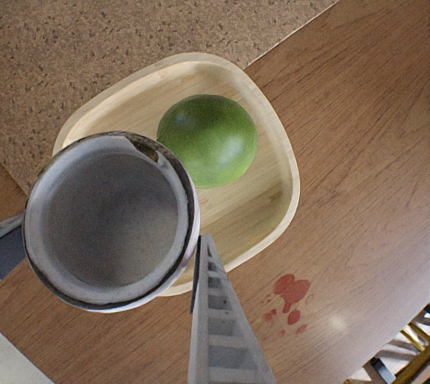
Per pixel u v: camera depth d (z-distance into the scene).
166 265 0.078
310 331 0.291
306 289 0.285
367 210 0.285
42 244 0.080
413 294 0.301
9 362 0.393
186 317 0.276
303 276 0.284
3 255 0.072
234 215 0.208
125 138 0.087
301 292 0.285
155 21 0.246
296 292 0.284
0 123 0.240
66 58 0.241
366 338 0.299
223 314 0.058
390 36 0.272
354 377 1.156
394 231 0.291
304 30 0.263
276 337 0.287
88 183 0.107
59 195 0.092
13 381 0.396
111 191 0.122
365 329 0.298
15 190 0.250
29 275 0.258
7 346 0.391
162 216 0.120
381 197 0.285
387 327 0.301
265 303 0.283
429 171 0.289
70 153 0.086
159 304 0.272
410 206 0.290
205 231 0.207
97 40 0.243
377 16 0.269
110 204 0.121
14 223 0.079
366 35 0.270
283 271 0.281
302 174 0.275
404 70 0.277
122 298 0.074
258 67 0.262
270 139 0.205
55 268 0.078
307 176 0.276
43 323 0.263
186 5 0.248
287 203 0.203
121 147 0.090
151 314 0.273
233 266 0.199
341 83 0.271
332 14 0.265
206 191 0.204
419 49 0.277
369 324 0.298
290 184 0.202
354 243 0.287
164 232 0.118
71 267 0.089
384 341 0.303
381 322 0.299
